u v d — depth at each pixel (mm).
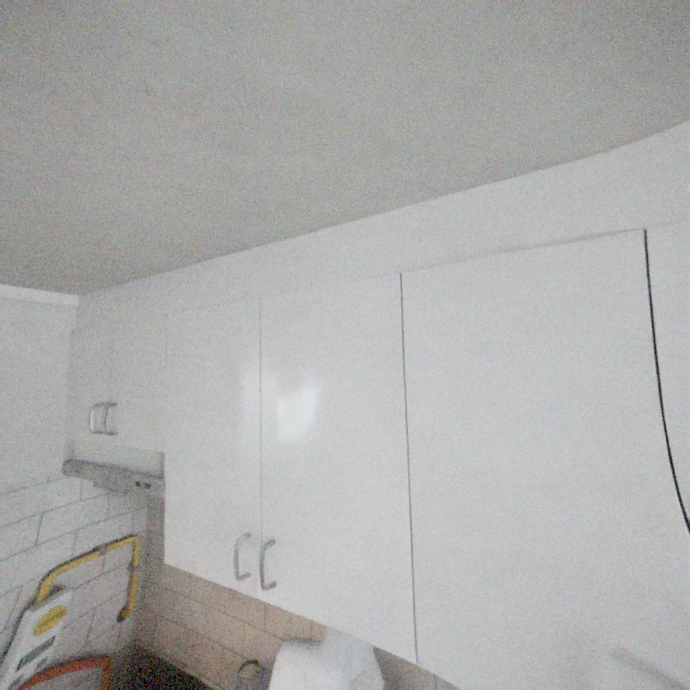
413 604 735
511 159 646
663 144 599
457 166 665
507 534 655
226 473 1019
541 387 641
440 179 708
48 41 439
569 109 530
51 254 1061
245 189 725
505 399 669
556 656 616
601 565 587
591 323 609
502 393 672
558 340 632
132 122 530
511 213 701
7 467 1384
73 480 1511
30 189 720
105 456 1389
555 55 446
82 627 1553
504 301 679
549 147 614
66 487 1493
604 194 628
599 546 589
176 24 397
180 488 1116
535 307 653
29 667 1376
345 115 526
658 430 560
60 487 1479
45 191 722
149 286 1294
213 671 1446
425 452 738
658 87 521
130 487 1245
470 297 711
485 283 698
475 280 708
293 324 930
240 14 384
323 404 869
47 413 1464
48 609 1381
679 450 549
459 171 682
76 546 1518
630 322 583
